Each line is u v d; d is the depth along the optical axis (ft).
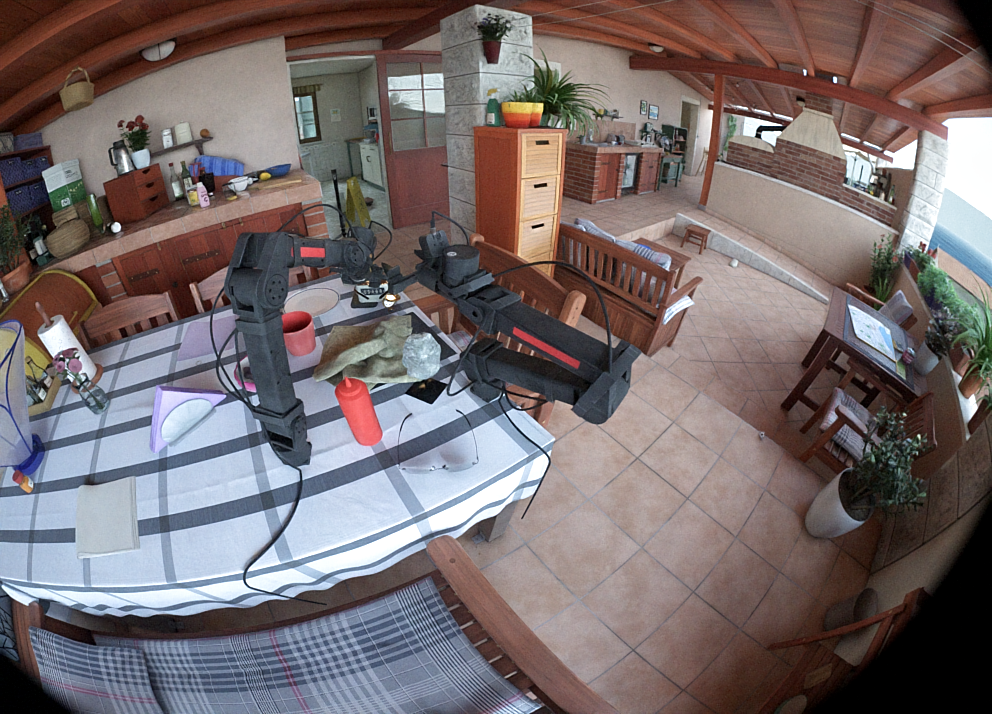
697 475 3.353
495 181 6.255
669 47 9.616
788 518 2.114
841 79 5.279
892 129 5.264
